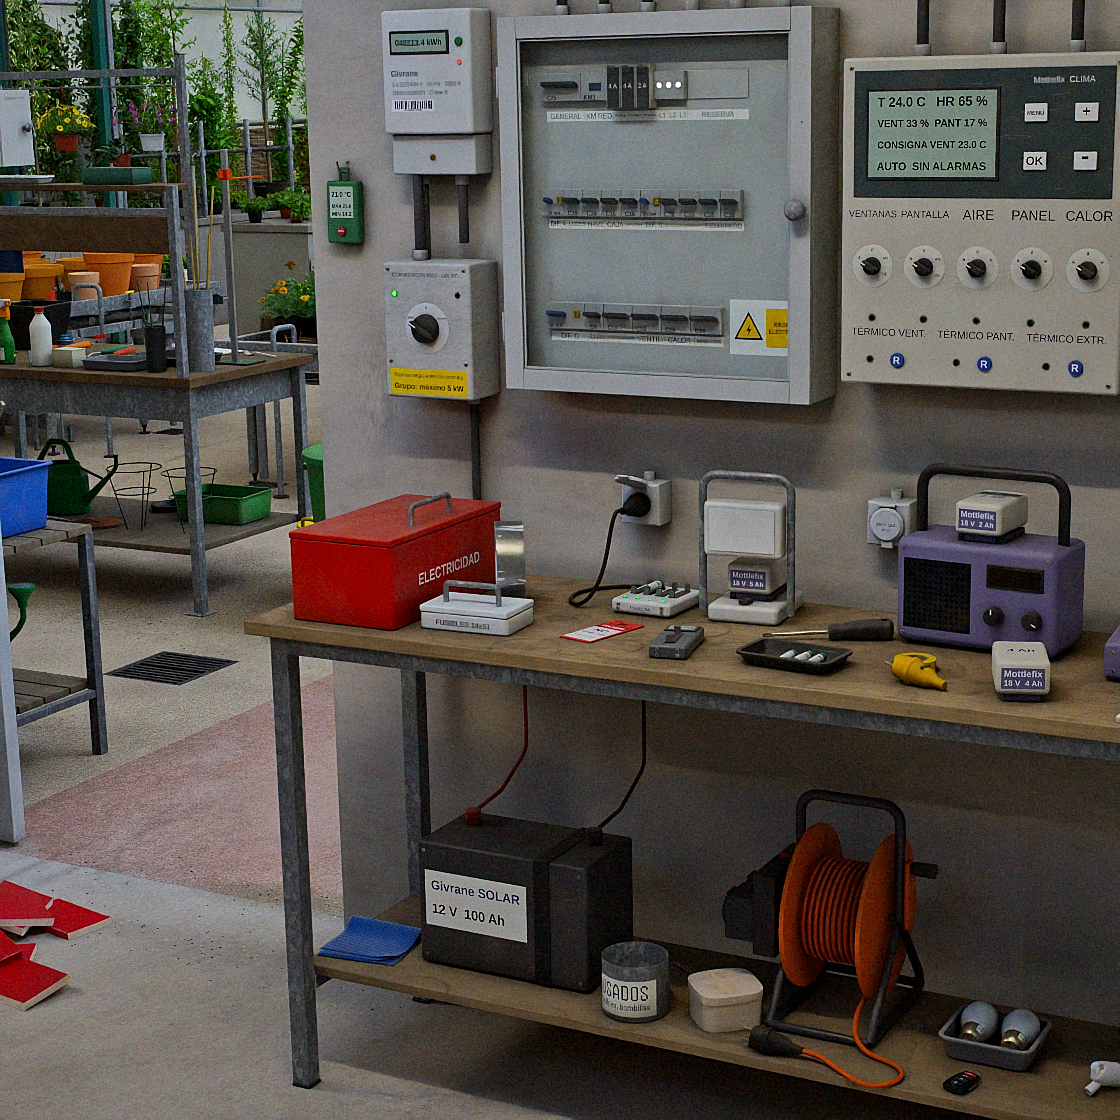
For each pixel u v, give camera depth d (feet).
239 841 16.367
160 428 36.555
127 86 37.280
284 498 30.056
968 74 10.440
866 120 10.727
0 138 26.280
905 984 11.783
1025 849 11.593
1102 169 10.227
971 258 10.625
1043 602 10.417
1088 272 10.296
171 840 16.420
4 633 15.995
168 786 17.699
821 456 11.689
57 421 37.581
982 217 10.557
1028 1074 10.703
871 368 10.996
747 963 12.120
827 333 11.370
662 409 12.093
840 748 11.998
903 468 11.477
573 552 12.564
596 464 12.369
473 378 12.278
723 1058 11.039
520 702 12.958
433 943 12.163
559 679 10.901
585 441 12.372
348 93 12.652
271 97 57.087
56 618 23.453
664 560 12.286
